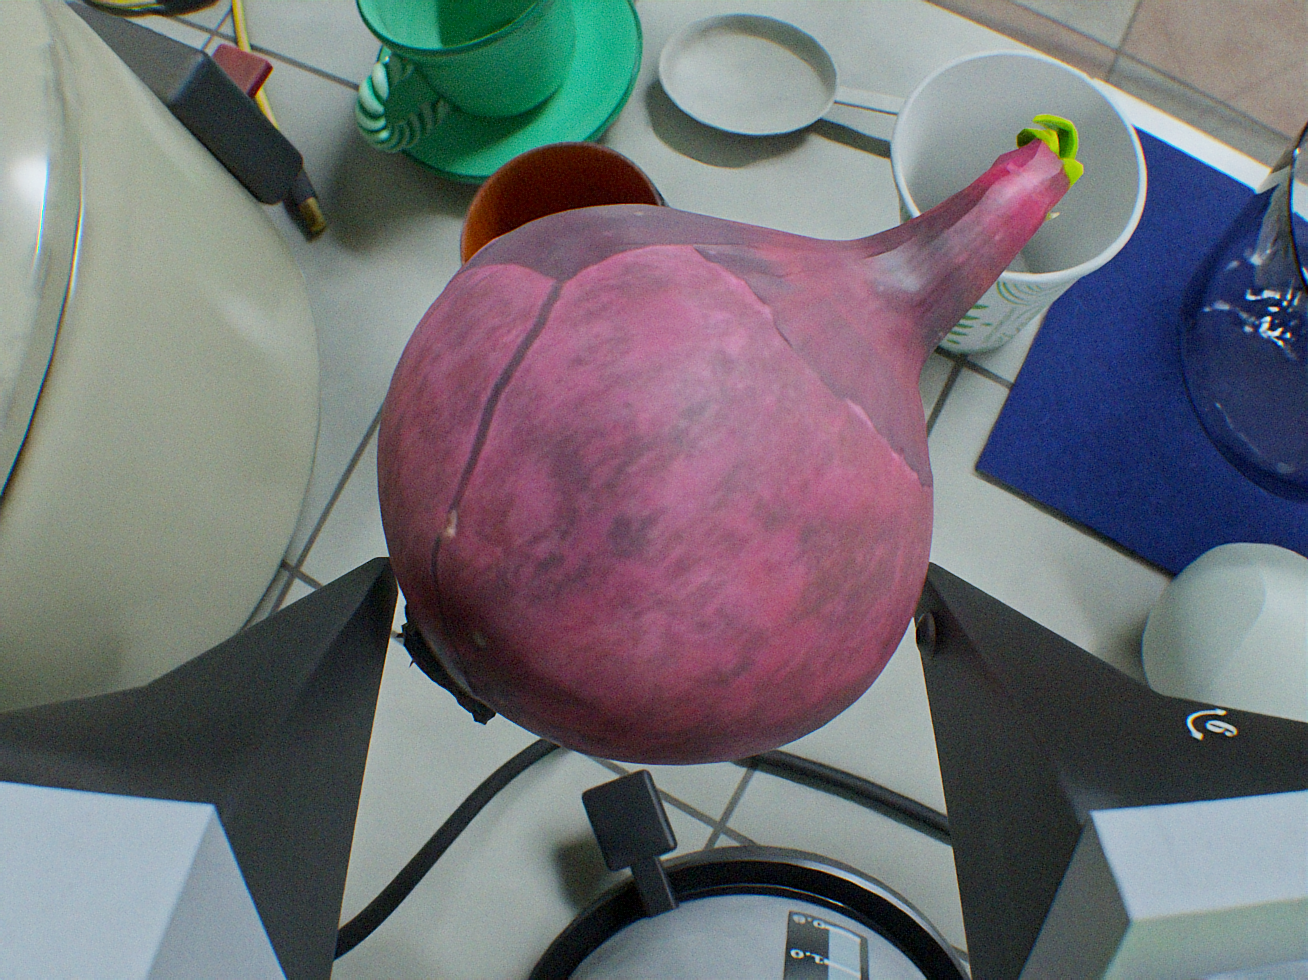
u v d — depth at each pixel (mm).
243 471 329
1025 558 376
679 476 99
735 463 100
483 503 104
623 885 351
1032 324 391
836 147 414
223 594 345
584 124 413
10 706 278
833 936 300
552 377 102
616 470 99
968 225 121
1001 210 121
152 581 299
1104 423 377
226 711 92
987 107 323
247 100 355
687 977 263
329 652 108
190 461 296
